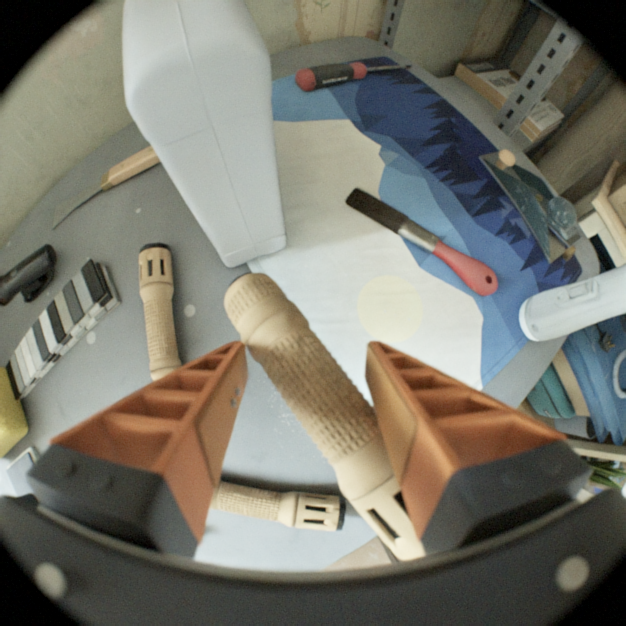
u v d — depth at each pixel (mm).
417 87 325
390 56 347
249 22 67
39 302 240
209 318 248
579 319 178
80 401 224
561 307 195
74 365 231
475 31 458
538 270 273
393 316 254
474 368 248
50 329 218
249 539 210
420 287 260
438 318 255
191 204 148
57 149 249
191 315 248
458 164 295
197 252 259
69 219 262
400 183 282
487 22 418
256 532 212
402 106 311
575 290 174
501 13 372
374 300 255
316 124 295
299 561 207
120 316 244
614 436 554
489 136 316
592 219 432
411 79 329
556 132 646
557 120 534
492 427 60
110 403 227
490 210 284
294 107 300
